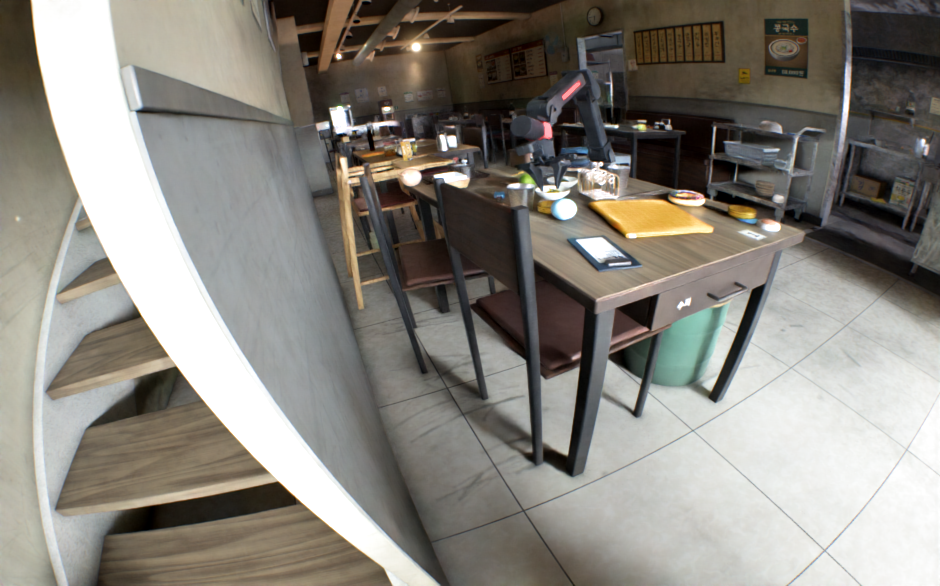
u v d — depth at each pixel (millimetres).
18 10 467
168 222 146
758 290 893
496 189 1249
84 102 100
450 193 822
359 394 827
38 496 513
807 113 2189
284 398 246
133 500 592
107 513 700
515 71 5895
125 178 127
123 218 135
